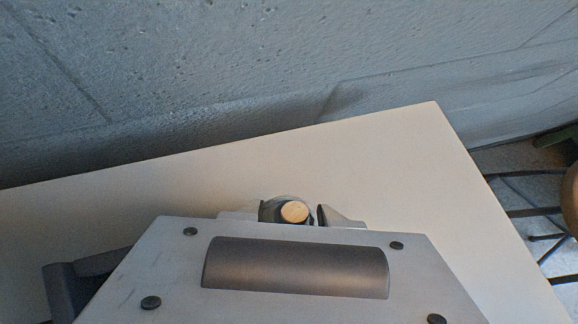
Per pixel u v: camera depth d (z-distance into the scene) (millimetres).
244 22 243
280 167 332
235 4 223
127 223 297
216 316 118
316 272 134
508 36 390
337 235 178
